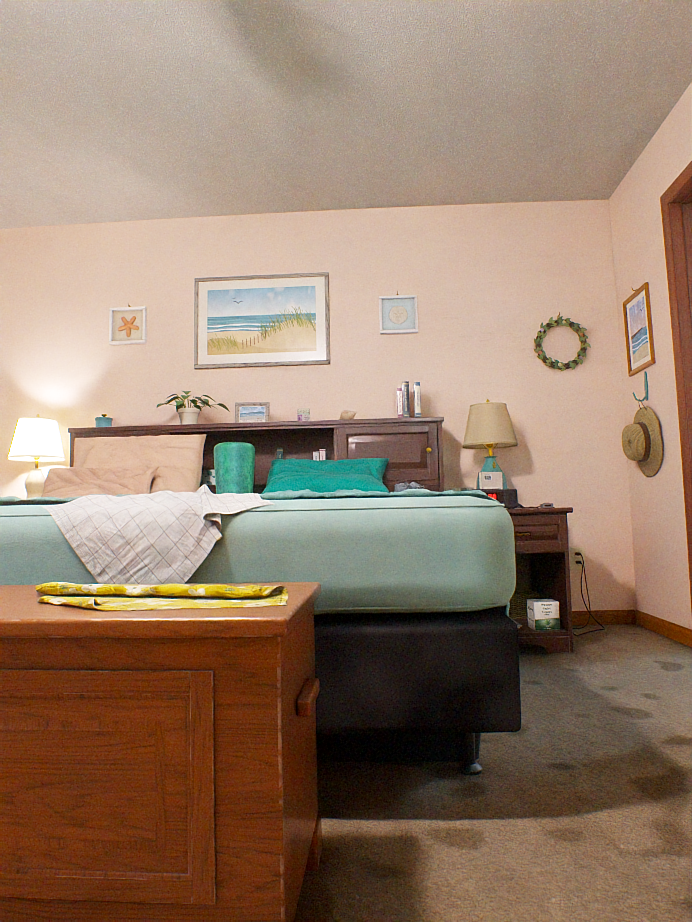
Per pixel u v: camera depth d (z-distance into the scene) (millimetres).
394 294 3780
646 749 1651
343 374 3750
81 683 827
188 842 802
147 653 832
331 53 2520
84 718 826
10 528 1374
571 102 2851
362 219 3836
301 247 3840
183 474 3133
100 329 3859
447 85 2728
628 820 1269
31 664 839
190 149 3168
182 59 2528
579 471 3622
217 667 826
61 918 805
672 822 1251
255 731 815
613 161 3348
